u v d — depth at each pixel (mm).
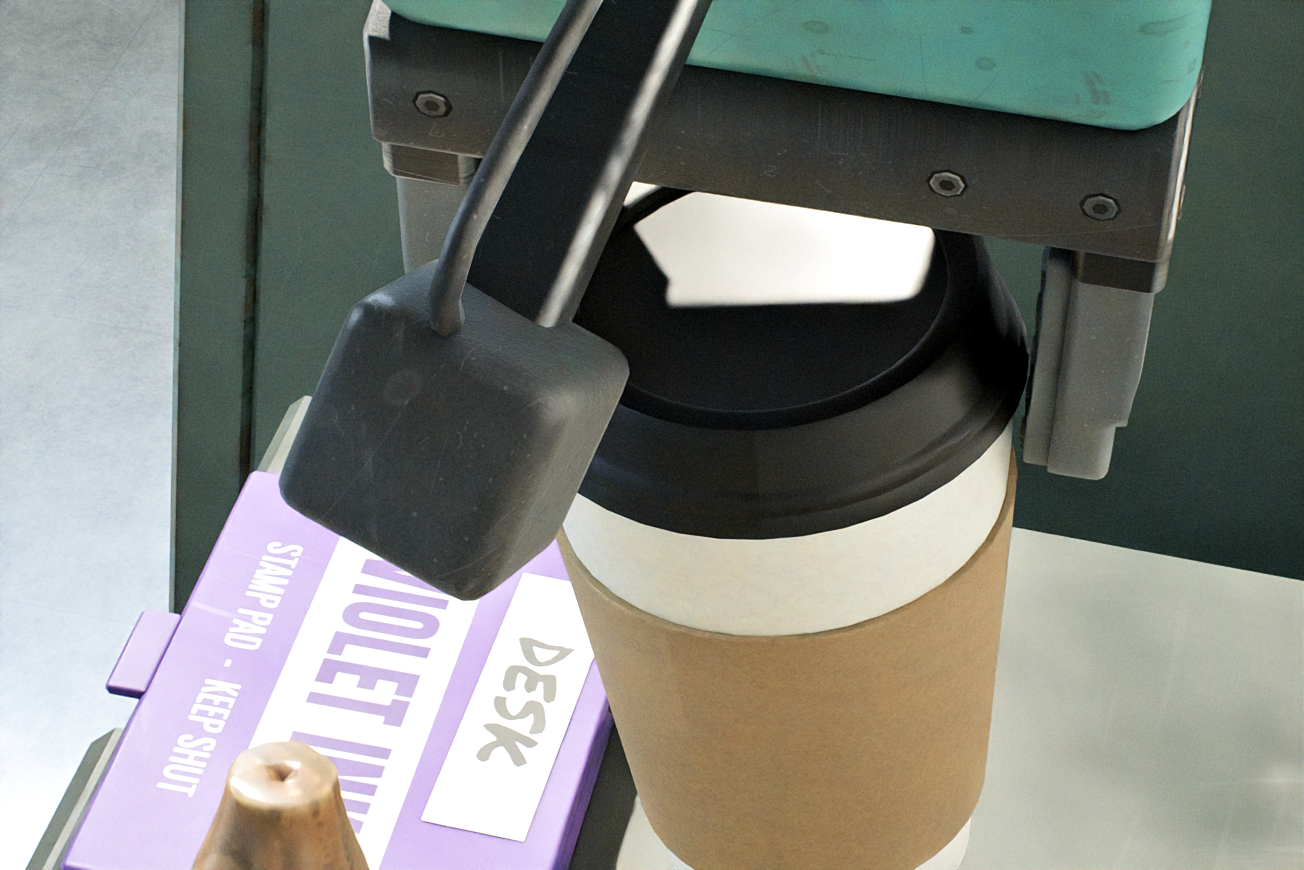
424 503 362
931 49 419
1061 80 418
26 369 2472
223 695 670
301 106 871
